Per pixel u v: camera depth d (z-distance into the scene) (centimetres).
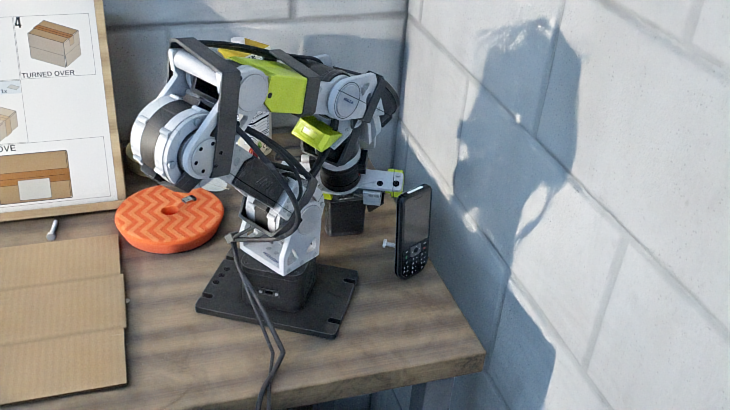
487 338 113.4
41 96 104.8
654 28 69.8
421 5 123.7
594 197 82.4
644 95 71.8
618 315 80.1
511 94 97.4
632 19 72.6
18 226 104.5
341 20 126.5
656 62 69.6
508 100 98.4
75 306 90.5
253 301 87.8
